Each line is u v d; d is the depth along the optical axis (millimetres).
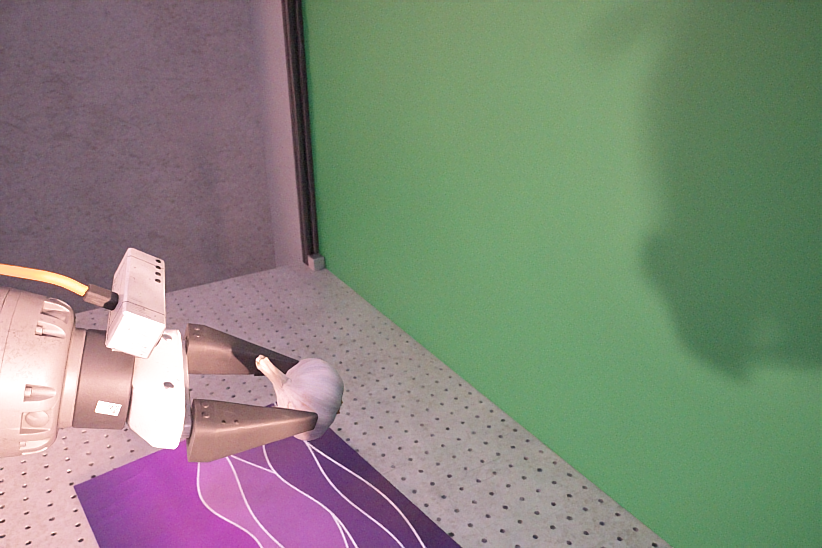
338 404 449
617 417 677
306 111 1219
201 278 1955
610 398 680
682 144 535
